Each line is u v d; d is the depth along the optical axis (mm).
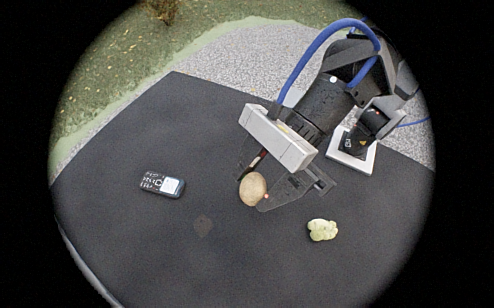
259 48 2442
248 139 251
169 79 744
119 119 627
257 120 176
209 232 408
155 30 2942
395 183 449
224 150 530
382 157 496
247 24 2995
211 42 2621
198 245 394
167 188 451
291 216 420
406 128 1574
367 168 463
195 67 2228
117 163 521
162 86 719
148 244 396
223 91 678
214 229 412
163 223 422
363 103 169
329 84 172
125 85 2072
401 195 430
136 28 2997
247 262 372
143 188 454
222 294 340
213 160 513
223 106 633
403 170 469
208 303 331
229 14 3311
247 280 353
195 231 410
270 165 497
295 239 392
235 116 604
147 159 524
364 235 386
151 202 452
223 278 356
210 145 542
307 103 186
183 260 377
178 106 644
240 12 3303
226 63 2242
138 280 353
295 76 146
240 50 2426
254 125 180
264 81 1997
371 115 381
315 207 429
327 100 174
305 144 157
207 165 505
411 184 444
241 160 256
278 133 159
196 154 527
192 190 466
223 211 433
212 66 2218
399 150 1438
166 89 706
